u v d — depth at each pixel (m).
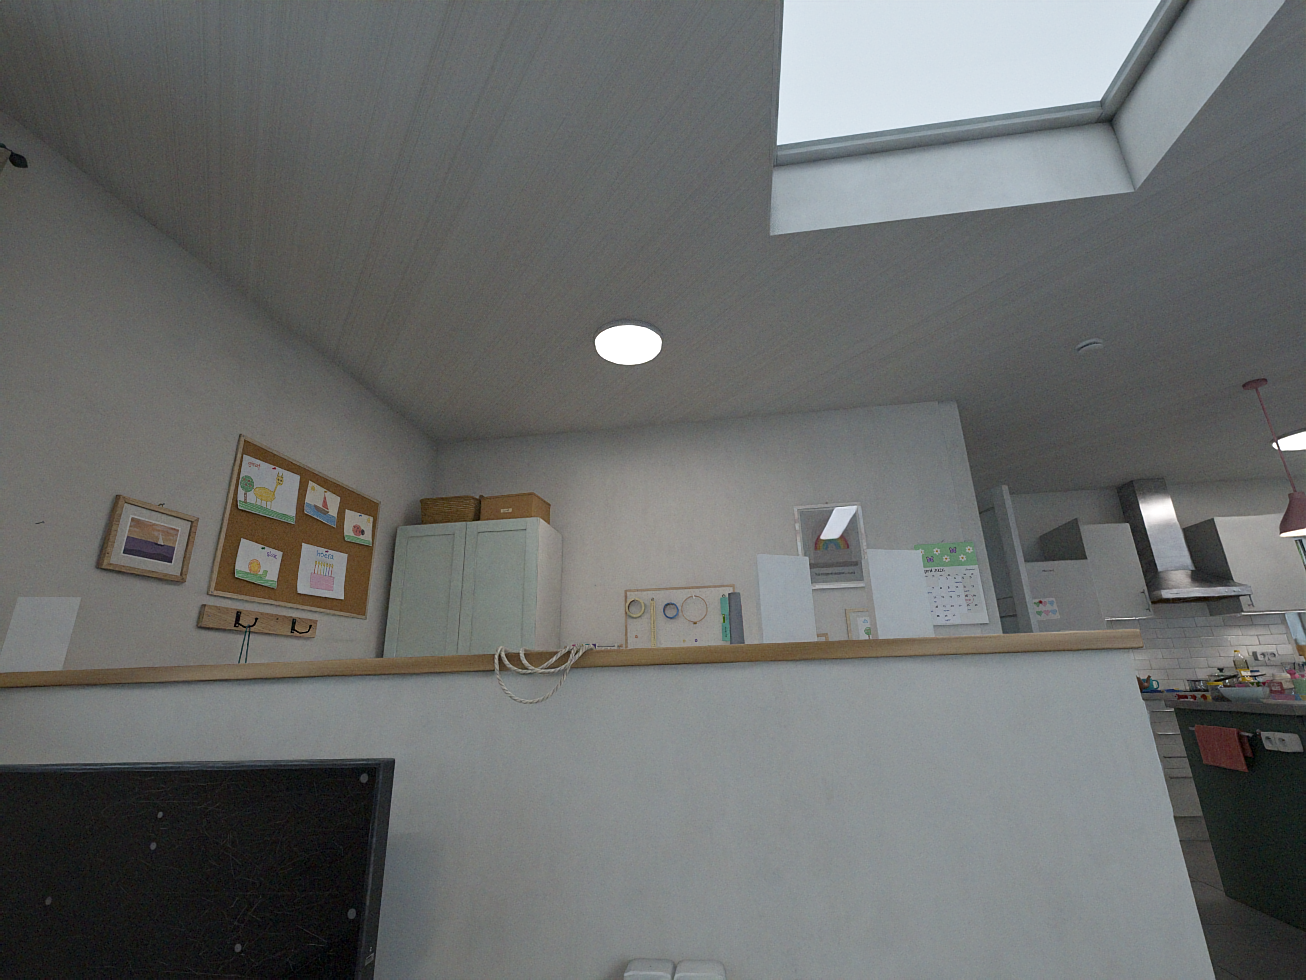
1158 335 2.797
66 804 0.884
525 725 0.986
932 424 3.359
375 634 2.985
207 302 2.149
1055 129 2.061
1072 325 2.694
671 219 2.007
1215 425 3.860
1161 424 3.818
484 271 2.228
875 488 3.294
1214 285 2.443
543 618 3.017
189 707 1.076
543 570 3.069
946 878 0.843
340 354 2.744
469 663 1.015
